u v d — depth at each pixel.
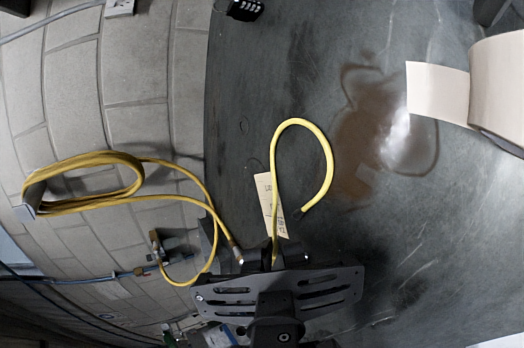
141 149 0.471
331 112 0.165
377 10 0.090
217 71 0.380
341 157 0.164
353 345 0.150
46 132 0.252
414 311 0.085
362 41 0.115
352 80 0.136
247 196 0.359
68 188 0.362
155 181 0.551
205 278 0.136
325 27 0.141
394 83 0.104
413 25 0.069
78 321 0.556
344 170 0.164
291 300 0.101
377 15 0.092
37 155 0.246
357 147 0.148
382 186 0.131
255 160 0.307
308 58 0.171
